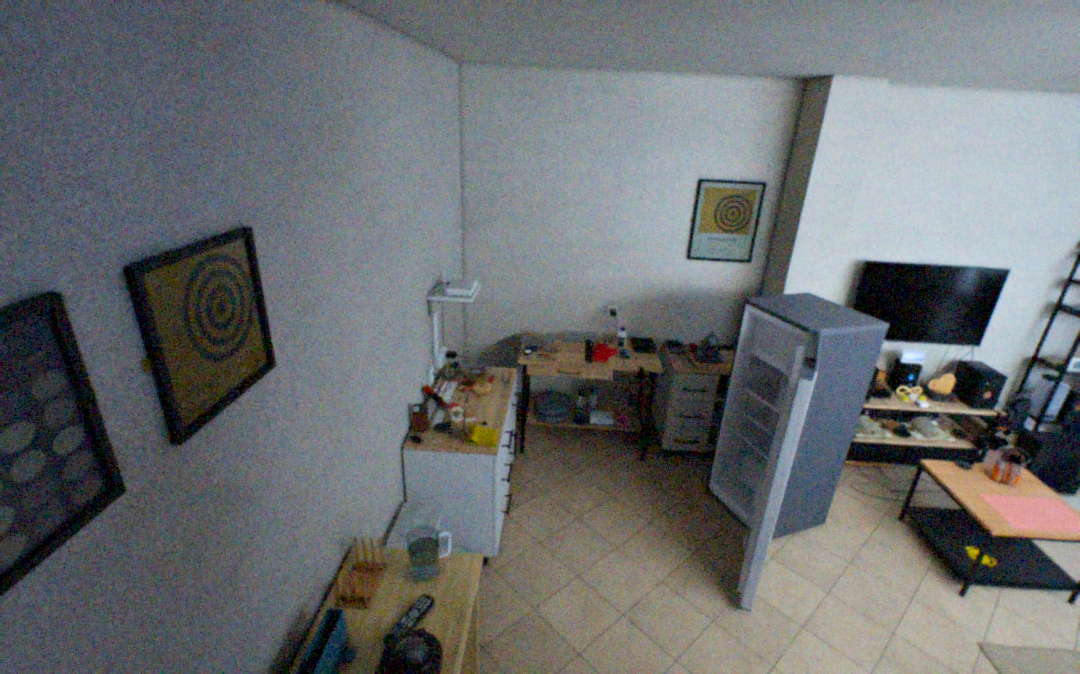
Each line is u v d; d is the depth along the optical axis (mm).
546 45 2320
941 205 3449
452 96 3111
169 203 959
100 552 856
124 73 847
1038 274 3603
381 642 1580
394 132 2141
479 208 3565
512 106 3309
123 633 912
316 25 1455
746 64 2629
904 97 3210
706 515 3247
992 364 3874
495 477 2534
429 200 2738
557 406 3774
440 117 2862
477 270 3735
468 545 2706
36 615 754
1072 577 2931
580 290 3766
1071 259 3555
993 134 3273
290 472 1459
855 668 2370
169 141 950
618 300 3785
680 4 1372
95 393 827
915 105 3225
